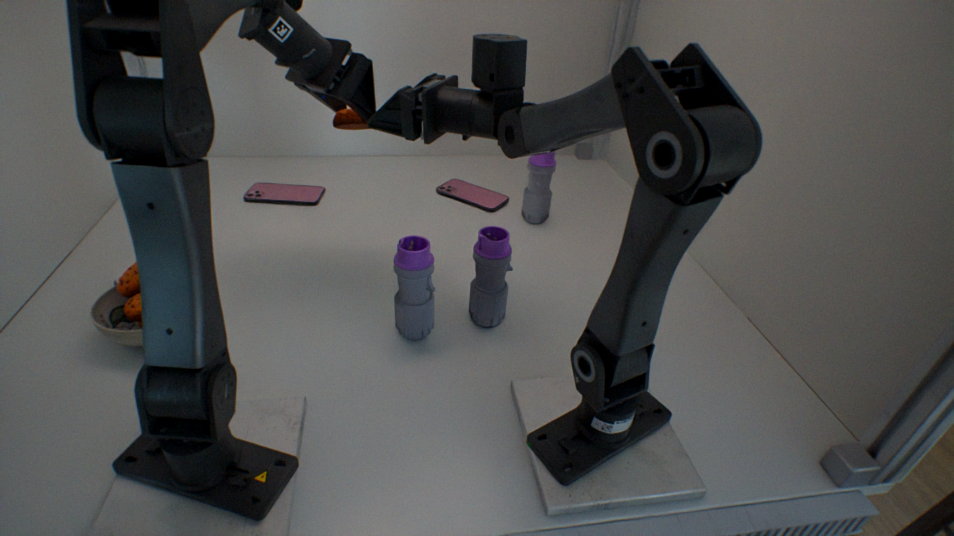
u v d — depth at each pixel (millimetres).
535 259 997
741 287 897
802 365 769
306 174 1250
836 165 696
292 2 677
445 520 559
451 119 698
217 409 512
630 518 576
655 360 785
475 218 1118
